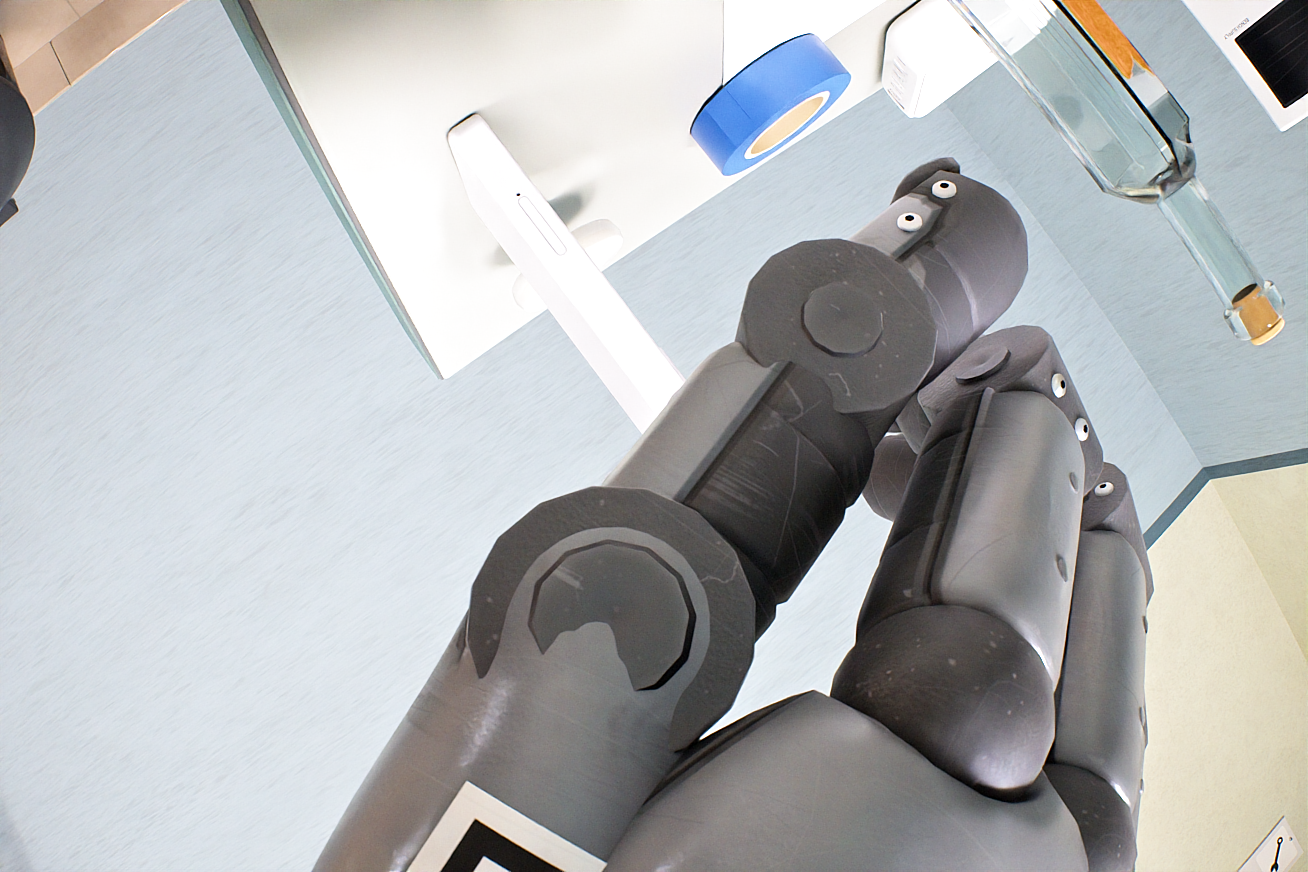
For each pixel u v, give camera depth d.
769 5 0.266
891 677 0.065
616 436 1.042
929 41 0.358
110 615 0.942
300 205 1.042
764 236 1.099
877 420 0.082
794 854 0.055
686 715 0.067
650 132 0.308
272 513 0.985
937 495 0.082
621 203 0.363
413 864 0.058
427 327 0.338
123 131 1.031
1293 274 0.797
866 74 0.429
